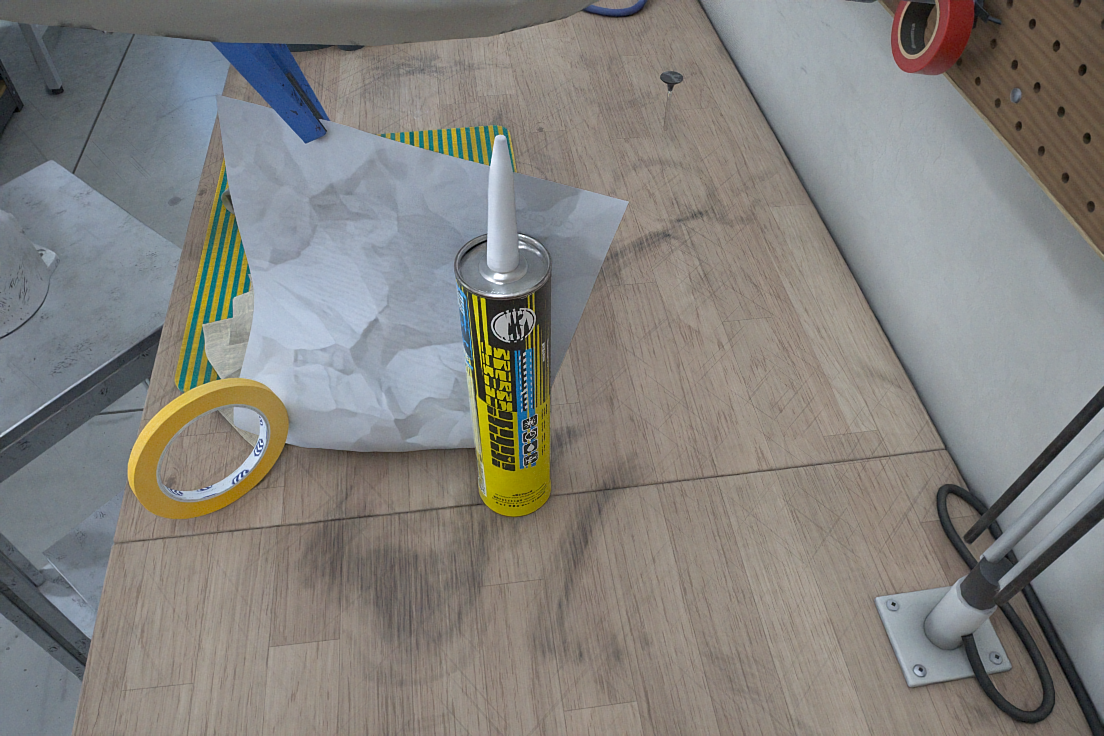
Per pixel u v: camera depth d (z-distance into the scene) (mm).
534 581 542
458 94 937
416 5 86
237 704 487
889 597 528
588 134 884
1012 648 510
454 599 533
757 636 517
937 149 594
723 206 804
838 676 500
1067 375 483
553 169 842
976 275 564
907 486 591
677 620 524
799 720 482
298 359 559
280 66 381
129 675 497
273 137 409
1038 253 498
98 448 1702
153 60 2772
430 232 449
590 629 520
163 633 515
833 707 487
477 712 486
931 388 636
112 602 529
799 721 482
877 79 668
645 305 712
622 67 979
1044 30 438
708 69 978
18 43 2869
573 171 840
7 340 844
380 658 507
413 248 461
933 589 532
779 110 879
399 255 468
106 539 1282
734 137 883
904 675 497
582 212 427
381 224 448
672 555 555
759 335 689
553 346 518
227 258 744
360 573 545
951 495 586
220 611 526
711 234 775
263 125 405
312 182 428
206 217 790
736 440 618
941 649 504
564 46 1012
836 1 722
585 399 643
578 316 495
